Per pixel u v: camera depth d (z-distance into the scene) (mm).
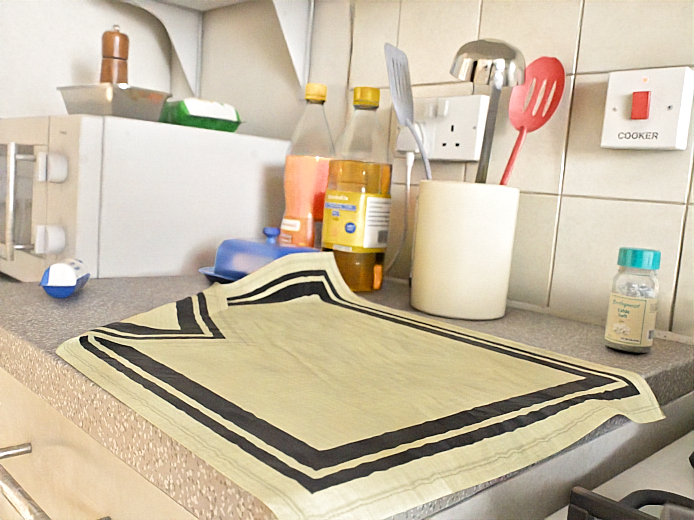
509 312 828
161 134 930
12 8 1266
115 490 464
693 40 714
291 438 360
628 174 767
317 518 287
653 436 602
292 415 396
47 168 877
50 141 925
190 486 344
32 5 1290
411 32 994
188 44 1402
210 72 1397
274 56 1241
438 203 749
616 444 542
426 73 976
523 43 860
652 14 744
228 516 319
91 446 491
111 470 468
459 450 369
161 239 952
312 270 806
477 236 738
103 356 487
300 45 1160
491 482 406
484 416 420
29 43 1295
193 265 996
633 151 762
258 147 1050
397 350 579
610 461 538
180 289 802
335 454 343
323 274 817
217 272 867
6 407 629
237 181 1031
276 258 792
